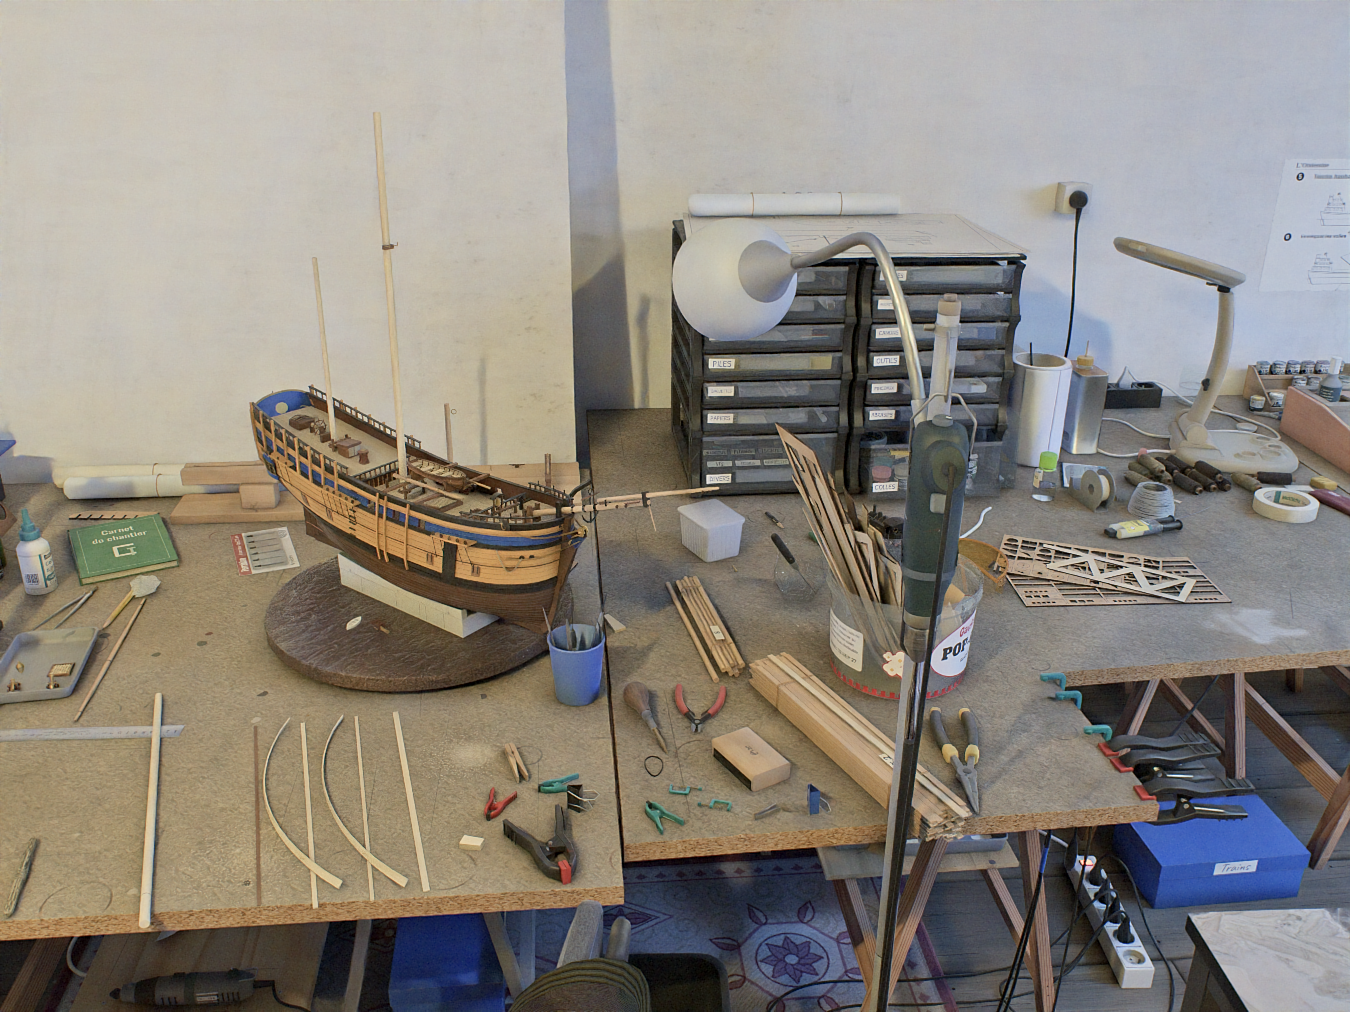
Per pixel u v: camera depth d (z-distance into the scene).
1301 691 3.145
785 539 2.131
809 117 2.567
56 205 2.233
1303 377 2.817
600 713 1.624
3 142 2.198
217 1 2.171
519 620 1.691
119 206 2.244
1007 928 2.355
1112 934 2.280
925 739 1.576
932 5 2.501
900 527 2.087
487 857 1.357
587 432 2.801
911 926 1.913
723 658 1.730
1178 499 2.309
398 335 2.352
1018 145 2.632
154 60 2.186
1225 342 2.426
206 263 2.284
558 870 1.314
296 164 2.254
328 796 1.455
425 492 1.783
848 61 2.530
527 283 2.349
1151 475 2.375
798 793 1.470
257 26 2.188
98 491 2.240
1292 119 2.665
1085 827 2.589
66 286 2.271
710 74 2.514
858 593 1.658
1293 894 2.440
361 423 1.900
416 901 1.298
